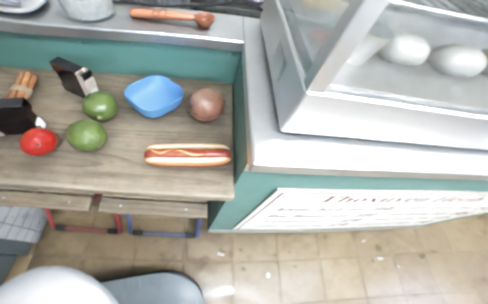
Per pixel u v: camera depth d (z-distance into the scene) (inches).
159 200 27.29
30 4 17.01
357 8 6.57
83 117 18.11
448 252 46.29
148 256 37.54
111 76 21.20
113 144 17.20
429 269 43.49
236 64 21.17
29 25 16.06
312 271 40.25
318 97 10.25
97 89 18.46
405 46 11.54
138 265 36.43
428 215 31.03
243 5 53.23
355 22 6.93
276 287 37.83
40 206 23.97
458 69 12.39
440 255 45.61
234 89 22.53
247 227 32.86
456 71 12.51
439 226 49.69
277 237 43.06
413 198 21.91
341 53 8.07
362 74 11.19
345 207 23.80
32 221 33.92
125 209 25.61
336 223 32.46
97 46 18.73
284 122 12.19
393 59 12.16
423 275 42.60
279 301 36.57
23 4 16.85
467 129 12.63
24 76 17.78
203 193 16.23
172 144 16.71
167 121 19.24
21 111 14.31
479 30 19.82
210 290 36.06
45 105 18.15
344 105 10.74
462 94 12.10
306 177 16.29
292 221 29.58
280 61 13.52
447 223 50.50
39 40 17.81
